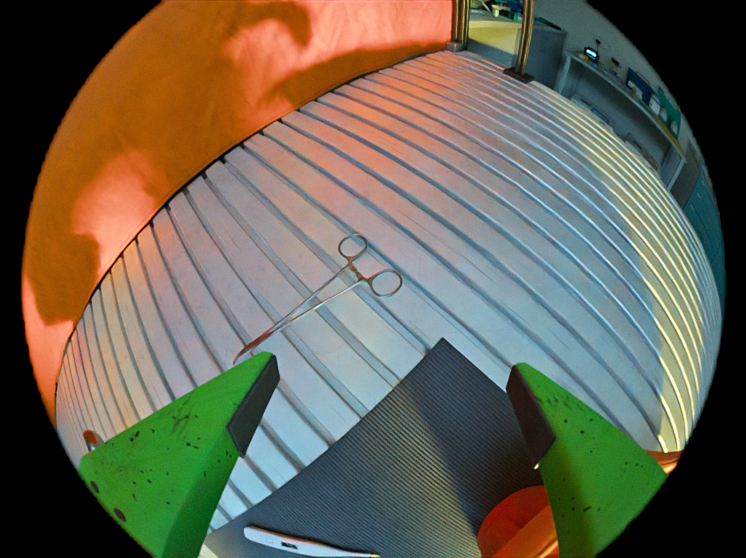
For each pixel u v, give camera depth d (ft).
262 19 0.789
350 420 0.741
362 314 0.868
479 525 0.555
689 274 0.804
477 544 0.521
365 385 0.781
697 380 0.523
